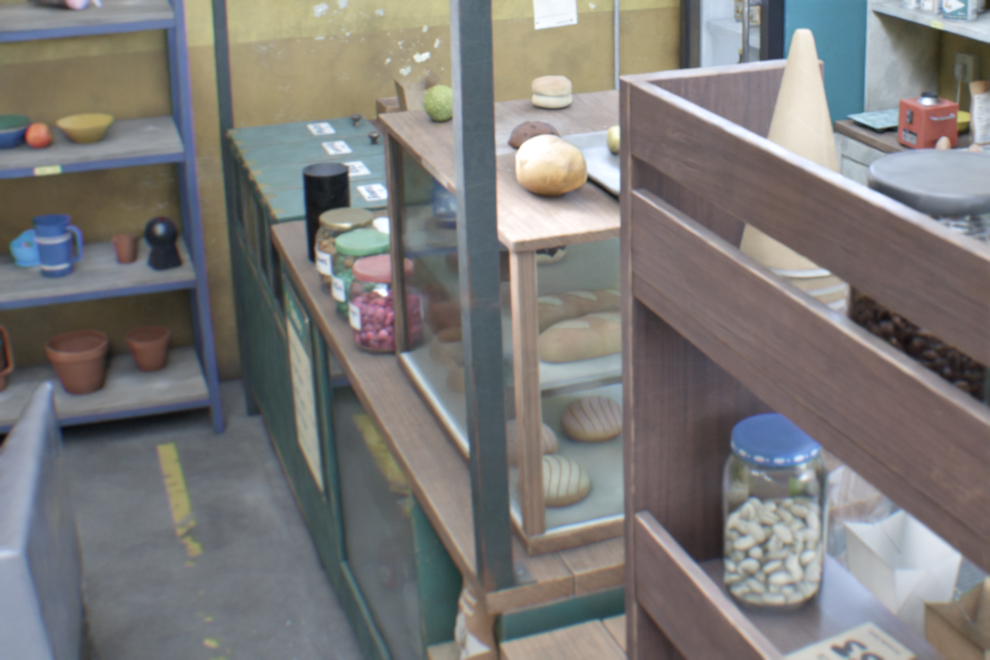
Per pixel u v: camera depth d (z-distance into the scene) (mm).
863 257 804
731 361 976
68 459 3663
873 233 792
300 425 3058
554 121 2216
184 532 3329
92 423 3897
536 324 1685
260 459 3749
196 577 3126
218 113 4114
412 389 2239
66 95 3893
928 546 1572
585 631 1654
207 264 4173
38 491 2189
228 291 4218
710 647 1049
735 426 1153
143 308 4101
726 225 1163
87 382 3772
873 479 812
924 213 843
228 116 3840
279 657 2832
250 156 3561
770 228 906
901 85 4269
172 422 3943
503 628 1672
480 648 2016
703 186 992
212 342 3838
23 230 3894
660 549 1125
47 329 3971
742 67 1151
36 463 2254
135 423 3919
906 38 4246
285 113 4209
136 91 3988
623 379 1163
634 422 1157
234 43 4101
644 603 1173
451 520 1827
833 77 4201
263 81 4161
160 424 3924
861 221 803
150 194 4057
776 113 1049
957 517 733
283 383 3306
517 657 1595
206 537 3314
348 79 4283
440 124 2191
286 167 3467
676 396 1171
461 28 1514
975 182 864
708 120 978
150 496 3497
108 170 3986
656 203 1080
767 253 1040
